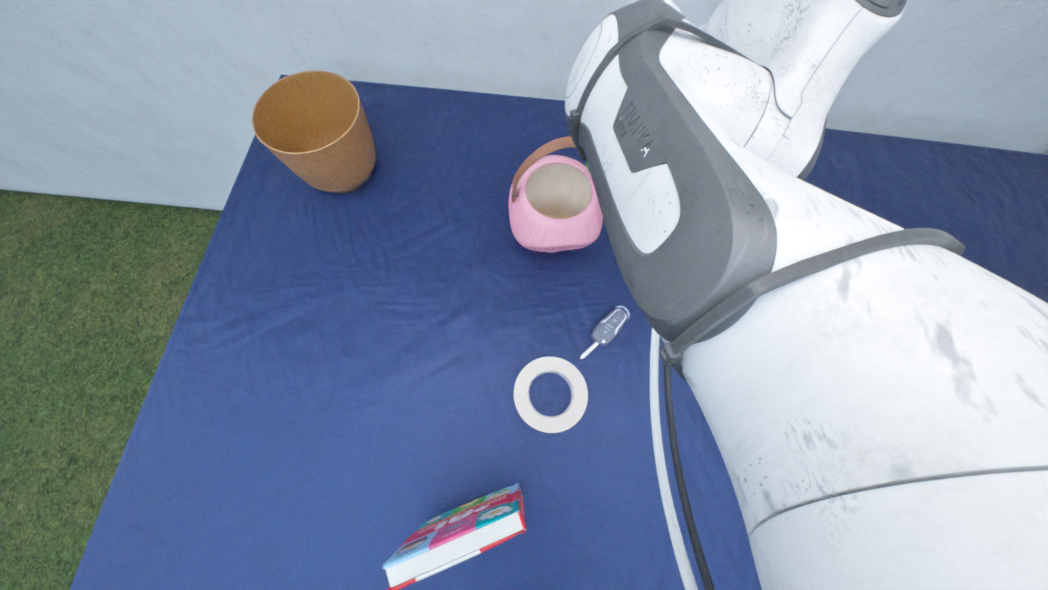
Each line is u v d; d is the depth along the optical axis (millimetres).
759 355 116
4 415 1507
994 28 717
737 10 261
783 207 120
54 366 1574
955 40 748
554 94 989
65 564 1342
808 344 106
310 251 763
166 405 663
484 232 780
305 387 676
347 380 681
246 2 838
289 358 693
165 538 597
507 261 760
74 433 1488
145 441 644
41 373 1564
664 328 142
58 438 1481
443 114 880
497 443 649
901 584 76
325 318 718
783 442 108
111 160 1507
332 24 868
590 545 601
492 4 790
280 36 910
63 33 957
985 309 93
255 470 631
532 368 673
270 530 603
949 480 78
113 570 581
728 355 125
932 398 87
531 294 737
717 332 126
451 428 656
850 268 106
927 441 84
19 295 1675
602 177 201
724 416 130
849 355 100
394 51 919
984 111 887
